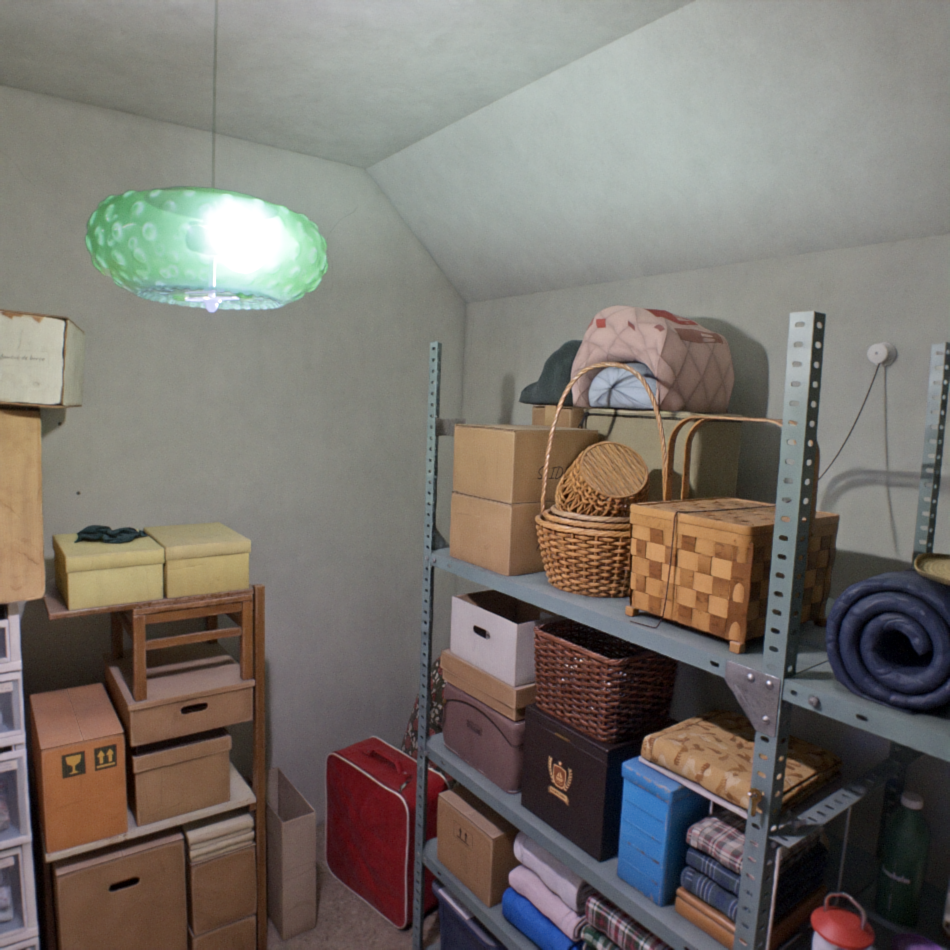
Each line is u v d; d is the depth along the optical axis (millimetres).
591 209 2212
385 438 2952
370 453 2917
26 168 2100
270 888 2359
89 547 1912
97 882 1907
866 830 1758
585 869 1549
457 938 2043
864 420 1748
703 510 1399
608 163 2025
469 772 1935
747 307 2006
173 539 2044
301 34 1727
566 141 2054
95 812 1895
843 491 1797
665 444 1626
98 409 2294
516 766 1816
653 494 1821
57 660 2291
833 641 1120
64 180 2165
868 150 1541
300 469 2740
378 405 2916
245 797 2165
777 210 1808
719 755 1398
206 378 2493
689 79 1669
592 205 2196
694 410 1783
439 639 3225
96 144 2206
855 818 1782
